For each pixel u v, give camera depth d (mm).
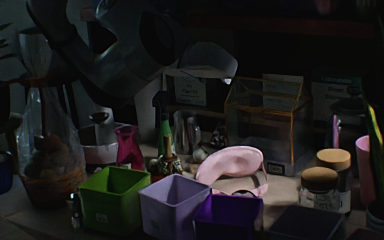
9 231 1308
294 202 1425
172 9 1654
